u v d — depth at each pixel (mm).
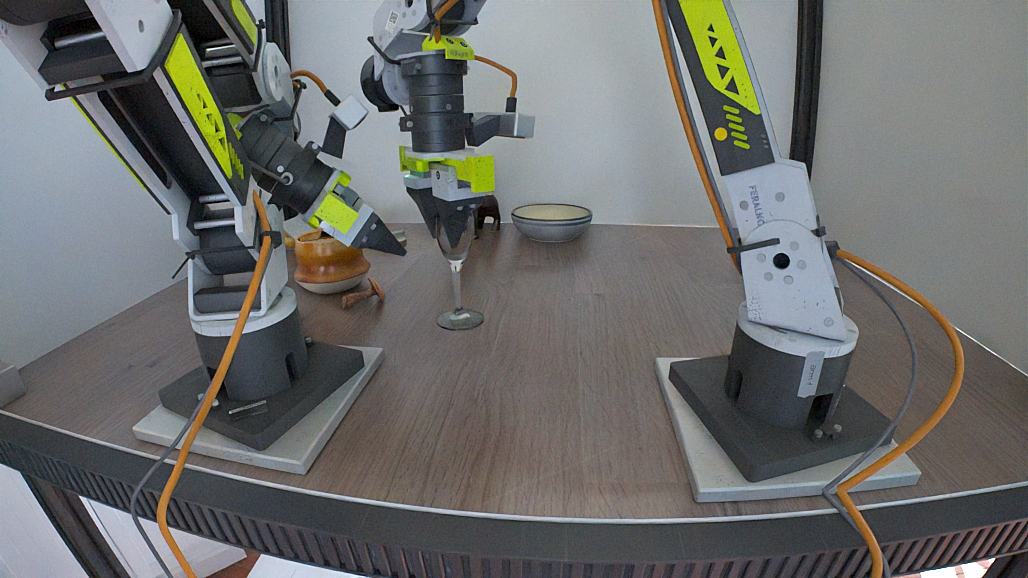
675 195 973
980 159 428
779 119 888
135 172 249
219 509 270
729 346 476
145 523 894
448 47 406
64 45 159
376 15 424
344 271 629
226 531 281
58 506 410
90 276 525
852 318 525
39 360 434
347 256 631
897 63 569
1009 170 384
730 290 630
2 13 123
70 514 431
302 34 928
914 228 565
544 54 902
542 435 353
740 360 323
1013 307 384
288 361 406
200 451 312
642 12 849
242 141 372
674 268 724
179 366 442
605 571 252
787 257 293
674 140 933
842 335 270
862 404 313
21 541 678
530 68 915
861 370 409
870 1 609
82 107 193
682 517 266
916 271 562
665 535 257
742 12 821
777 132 898
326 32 923
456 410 386
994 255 414
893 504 249
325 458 324
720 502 274
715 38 266
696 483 278
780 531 247
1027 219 363
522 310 582
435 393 411
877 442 236
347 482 301
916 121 544
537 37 891
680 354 465
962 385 361
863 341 466
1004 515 216
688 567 245
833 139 785
